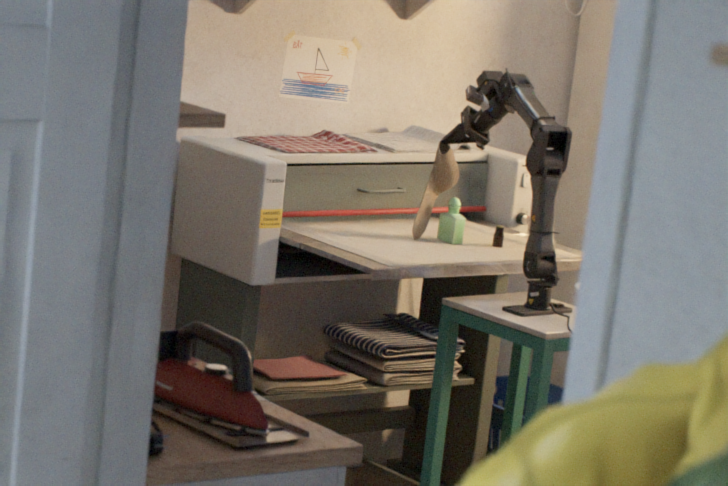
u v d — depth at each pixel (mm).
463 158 6136
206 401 3599
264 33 6050
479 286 6265
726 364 1489
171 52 2902
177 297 6098
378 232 5865
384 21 6274
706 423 1462
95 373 2956
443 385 5600
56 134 2779
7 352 2825
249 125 6096
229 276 5766
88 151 2814
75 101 2784
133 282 2942
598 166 2083
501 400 6888
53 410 2877
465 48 6466
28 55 2728
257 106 6096
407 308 6580
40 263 2811
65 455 2906
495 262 5616
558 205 6780
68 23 2751
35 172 2783
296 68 6139
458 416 6368
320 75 6191
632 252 2068
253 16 6017
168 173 2945
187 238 5915
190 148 5883
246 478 3469
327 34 6172
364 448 6616
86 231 2841
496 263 5607
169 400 3656
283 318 6325
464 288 6320
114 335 2945
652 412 1477
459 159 6129
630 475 1485
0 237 2771
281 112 6147
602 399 1473
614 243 2072
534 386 5329
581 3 6680
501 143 6633
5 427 2851
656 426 1479
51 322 2842
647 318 2055
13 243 2792
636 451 1480
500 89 5621
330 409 6505
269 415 3650
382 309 6526
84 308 2868
